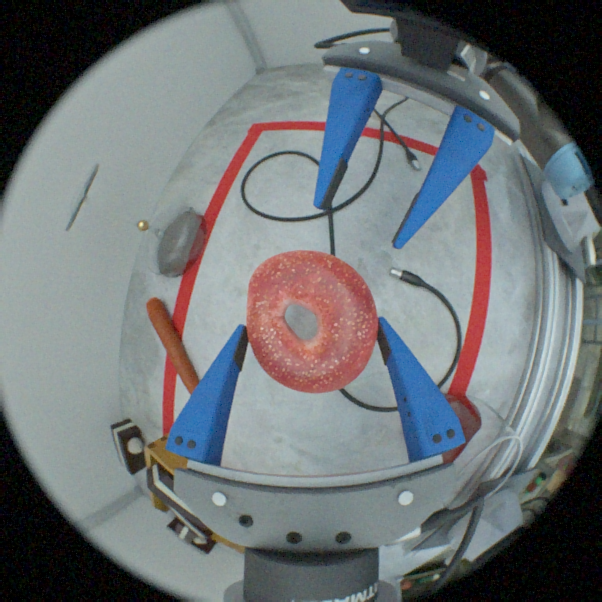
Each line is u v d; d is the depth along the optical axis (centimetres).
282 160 21.3
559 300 11.3
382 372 17.3
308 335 19.0
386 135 18.8
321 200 8.8
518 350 13.5
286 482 5.3
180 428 6.6
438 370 16.1
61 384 12.2
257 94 24.7
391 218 18.2
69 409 12.8
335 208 18.9
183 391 21.6
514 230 14.4
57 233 9.9
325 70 5.4
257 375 19.7
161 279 23.7
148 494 23.7
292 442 18.4
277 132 22.1
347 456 17.1
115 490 16.6
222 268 21.5
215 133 25.0
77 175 9.4
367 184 18.4
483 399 14.3
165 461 15.6
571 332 8.6
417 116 17.9
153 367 23.0
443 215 16.9
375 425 16.9
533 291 13.3
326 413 18.0
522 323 13.7
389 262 17.9
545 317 10.8
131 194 20.0
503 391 13.6
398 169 18.3
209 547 16.2
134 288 25.2
